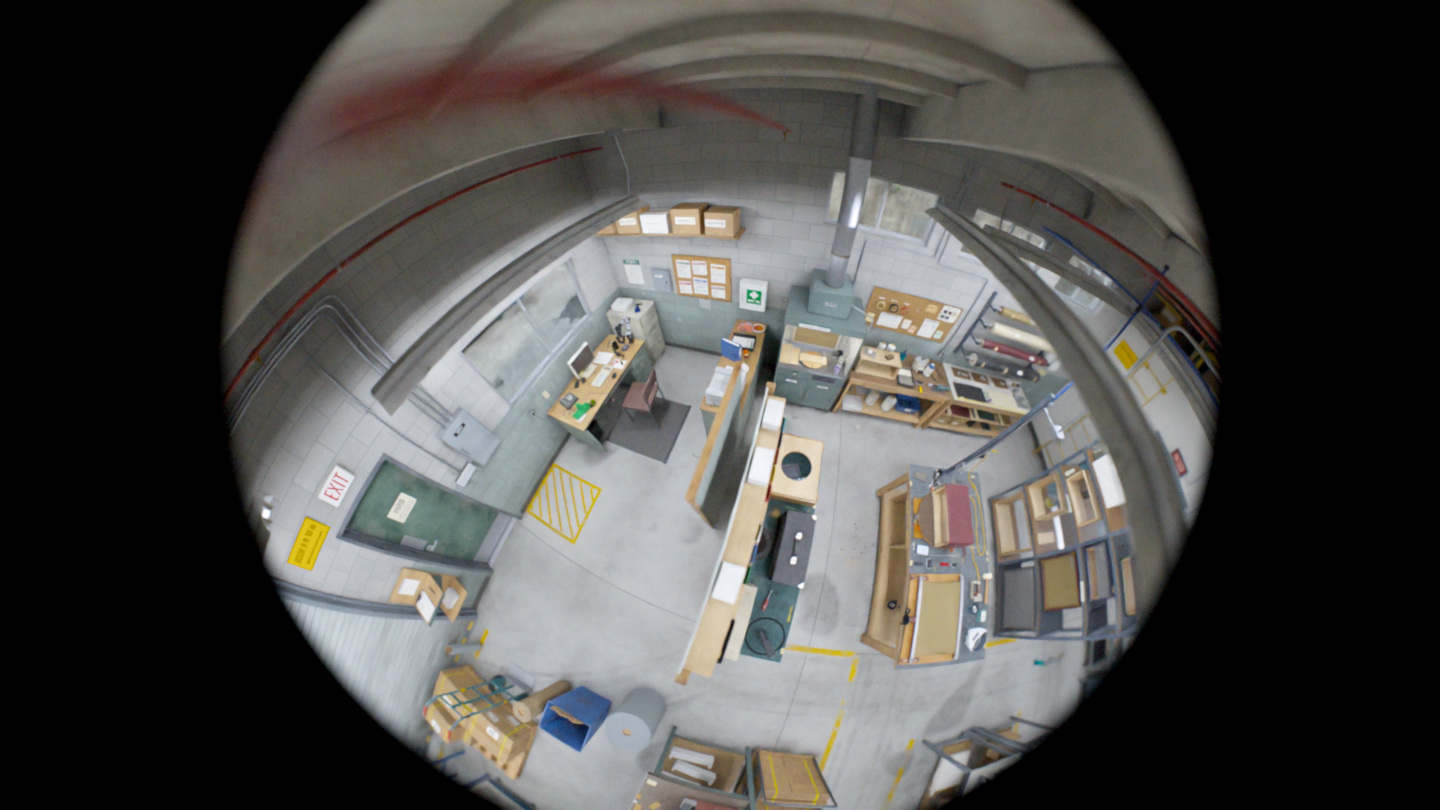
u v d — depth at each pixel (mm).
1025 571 1218
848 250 2120
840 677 1297
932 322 2654
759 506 1411
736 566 1092
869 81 1034
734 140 2027
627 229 2765
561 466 3102
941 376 2822
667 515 2707
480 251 1714
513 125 826
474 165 1344
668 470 3110
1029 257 951
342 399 695
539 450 2861
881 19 343
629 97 177
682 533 2559
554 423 3103
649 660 1542
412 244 1092
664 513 2724
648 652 1605
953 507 1525
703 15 463
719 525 2620
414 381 683
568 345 3171
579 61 105
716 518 2605
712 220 2422
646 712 949
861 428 3367
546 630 1608
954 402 2637
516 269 1187
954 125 753
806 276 2908
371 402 931
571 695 1006
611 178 2625
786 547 1544
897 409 3289
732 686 1356
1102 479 748
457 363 1708
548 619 1707
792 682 1339
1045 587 857
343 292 649
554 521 2560
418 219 1073
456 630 1146
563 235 1450
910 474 2063
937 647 898
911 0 203
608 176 2611
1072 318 396
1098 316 1343
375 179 348
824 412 3603
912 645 978
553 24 330
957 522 1429
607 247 3451
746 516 1373
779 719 1045
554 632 1612
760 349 3298
